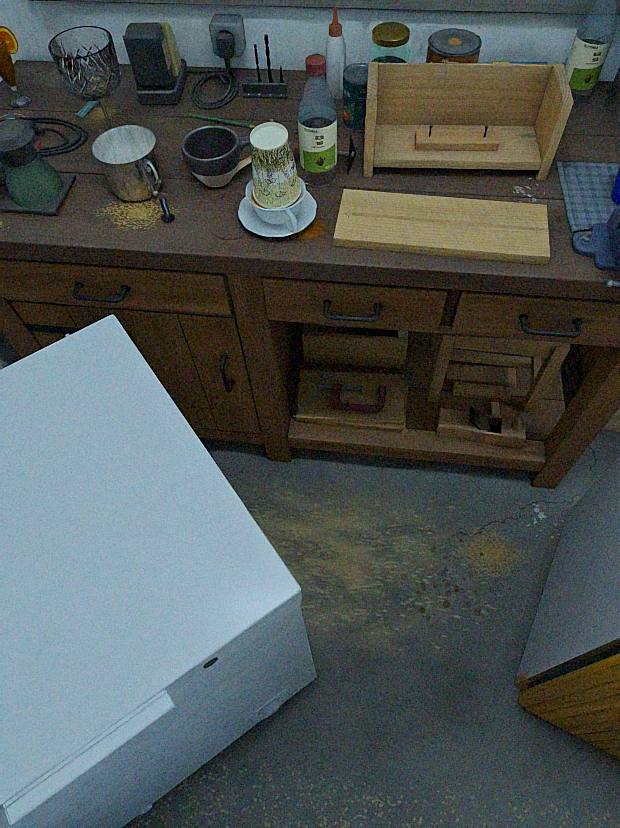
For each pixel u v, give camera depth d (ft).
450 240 3.186
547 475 5.227
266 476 5.614
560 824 4.115
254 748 4.422
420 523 5.314
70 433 2.701
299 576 5.092
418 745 4.396
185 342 4.216
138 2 3.952
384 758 4.359
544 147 3.377
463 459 5.204
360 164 3.651
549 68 3.300
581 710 3.685
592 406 4.224
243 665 2.698
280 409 4.829
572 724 4.085
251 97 4.069
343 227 3.268
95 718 2.075
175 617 2.249
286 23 4.005
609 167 3.546
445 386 5.502
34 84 4.264
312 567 5.130
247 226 3.299
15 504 2.521
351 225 3.275
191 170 3.435
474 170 3.584
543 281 3.124
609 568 3.467
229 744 4.386
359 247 3.254
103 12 4.101
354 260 3.212
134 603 2.283
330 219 3.394
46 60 4.454
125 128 3.450
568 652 3.559
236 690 3.030
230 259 3.282
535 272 3.120
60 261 3.476
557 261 3.157
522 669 4.506
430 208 3.327
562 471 5.126
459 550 5.171
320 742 4.428
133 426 2.709
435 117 3.598
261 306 3.743
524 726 4.439
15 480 2.582
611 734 3.797
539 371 4.893
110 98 4.134
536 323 3.491
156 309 3.933
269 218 3.246
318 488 5.530
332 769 4.334
